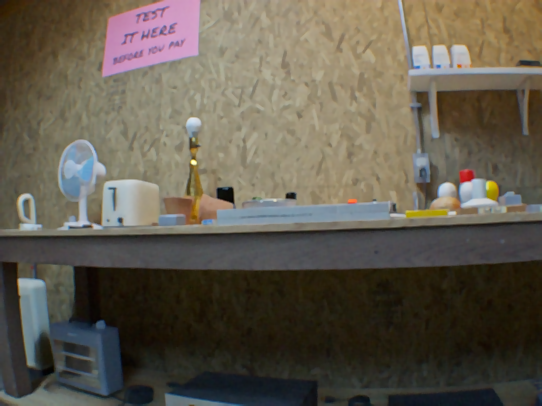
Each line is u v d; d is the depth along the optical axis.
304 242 0.967
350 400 1.400
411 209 1.573
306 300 1.675
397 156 1.597
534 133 1.433
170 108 1.894
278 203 1.190
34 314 1.804
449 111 1.541
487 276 1.473
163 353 1.853
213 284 1.793
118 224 1.548
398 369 1.554
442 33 1.554
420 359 1.531
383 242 0.916
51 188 2.098
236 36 1.817
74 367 1.481
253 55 1.788
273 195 1.734
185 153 1.859
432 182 1.554
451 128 1.538
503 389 1.322
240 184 1.777
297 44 1.732
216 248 1.028
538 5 1.421
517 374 1.405
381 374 1.572
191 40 1.882
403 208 1.583
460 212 0.918
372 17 1.642
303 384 1.324
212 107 1.832
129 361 1.908
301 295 1.682
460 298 1.500
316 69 1.704
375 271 1.603
